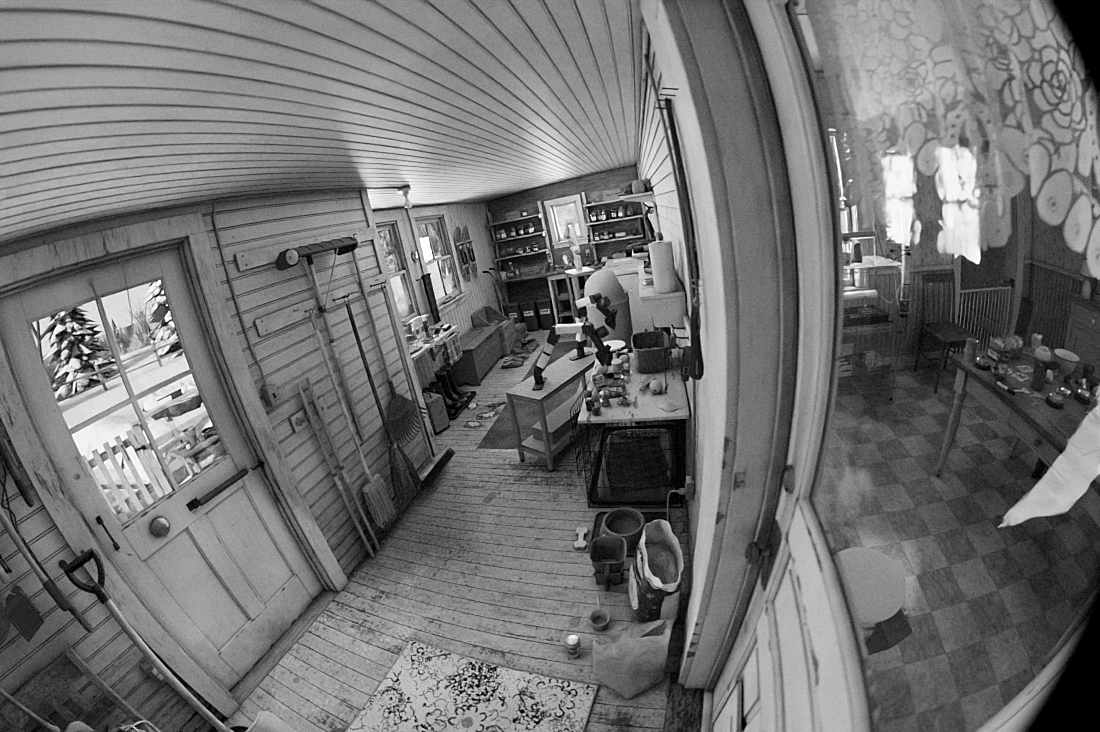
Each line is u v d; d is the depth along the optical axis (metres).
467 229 5.436
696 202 0.812
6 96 0.303
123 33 0.374
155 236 1.286
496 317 5.767
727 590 0.819
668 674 1.107
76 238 0.983
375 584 2.005
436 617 1.713
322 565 1.913
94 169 0.732
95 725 0.641
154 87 0.570
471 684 1.304
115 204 1.022
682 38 0.506
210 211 1.541
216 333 1.552
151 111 0.646
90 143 0.614
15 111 0.351
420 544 2.281
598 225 5.657
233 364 1.611
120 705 0.721
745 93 0.490
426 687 1.319
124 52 0.419
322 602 1.899
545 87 1.364
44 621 0.667
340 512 2.119
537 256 6.223
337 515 2.094
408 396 2.845
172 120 0.733
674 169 1.158
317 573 1.948
